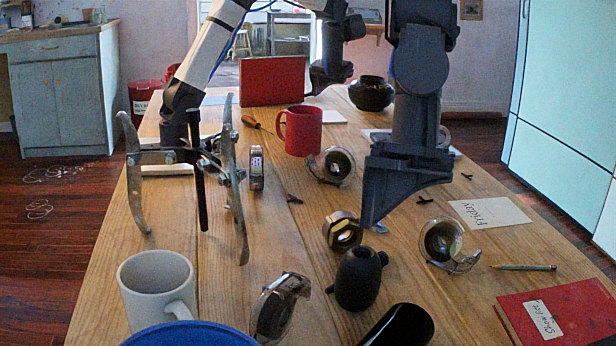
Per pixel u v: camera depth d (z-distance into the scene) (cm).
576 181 189.4
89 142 286.0
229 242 64.2
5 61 320.7
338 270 48.4
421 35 37.9
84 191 242.2
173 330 28.1
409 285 53.0
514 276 51.8
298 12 602.1
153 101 139.0
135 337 26.4
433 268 56.0
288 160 93.2
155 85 310.6
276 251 61.9
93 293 51.9
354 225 58.8
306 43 671.2
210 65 88.8
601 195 167.5
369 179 47.0
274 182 83.3
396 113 46.8
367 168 46.0
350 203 75.0
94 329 45.6
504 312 43.2
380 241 63.4
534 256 55.5
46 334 134.1
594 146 173.6
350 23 102.3
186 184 82.5
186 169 85.4
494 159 283.8
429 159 43.8
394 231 65.8
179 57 342.1
